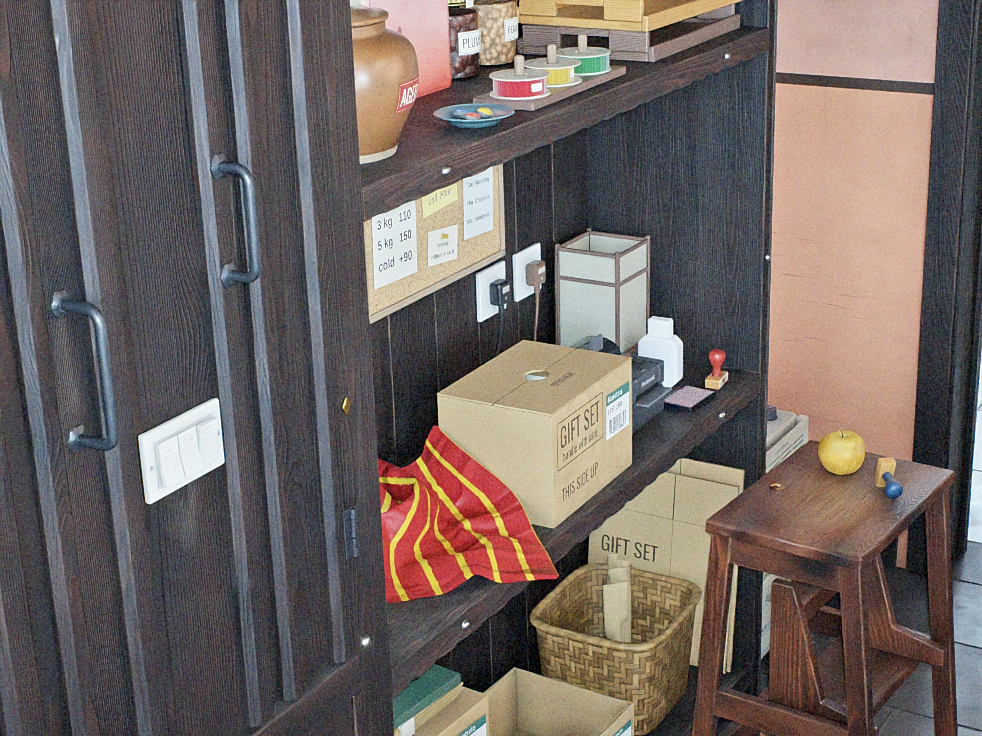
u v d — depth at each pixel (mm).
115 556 1613
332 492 1890
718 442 3105
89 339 1537
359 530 1977
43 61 1444
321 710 1938
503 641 3070
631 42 2539
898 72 3429
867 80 3468
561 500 2456
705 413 2844
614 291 2930
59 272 1498
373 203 1899
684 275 3033
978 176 3491
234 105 1656
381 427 2614
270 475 1794
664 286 3061
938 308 3525
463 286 2759
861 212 3565
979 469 4263
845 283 3634
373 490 1990
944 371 3562
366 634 2025
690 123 2932
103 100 1512
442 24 2364
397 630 2181
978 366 3683
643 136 2988
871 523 2678
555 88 2309
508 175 2828
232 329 1693
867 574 2955
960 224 3452
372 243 2498
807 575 2645
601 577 3193
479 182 2729
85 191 1490
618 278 2913
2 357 1456
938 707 2982
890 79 3442
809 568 2639
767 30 2800
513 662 3117
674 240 3021
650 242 3048
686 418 2826
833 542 2620
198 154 1621
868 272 3599
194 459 1674
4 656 1496
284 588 1841
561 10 2700
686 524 3163
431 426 2741
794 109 3571
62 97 1459
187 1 1572
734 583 3143
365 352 1931
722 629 2776
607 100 2347
